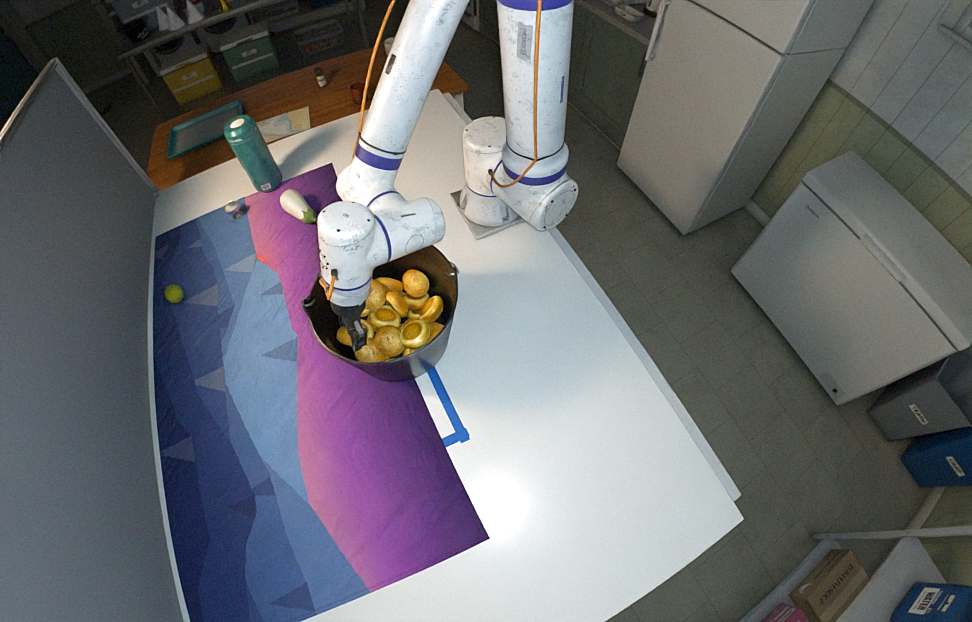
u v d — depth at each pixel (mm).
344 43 3259
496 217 1179
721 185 1990
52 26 2834
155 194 1301
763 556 1410
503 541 779
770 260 1868
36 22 2701
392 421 914
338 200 1287
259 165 1203
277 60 3014
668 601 1341
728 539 1463
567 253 1187
